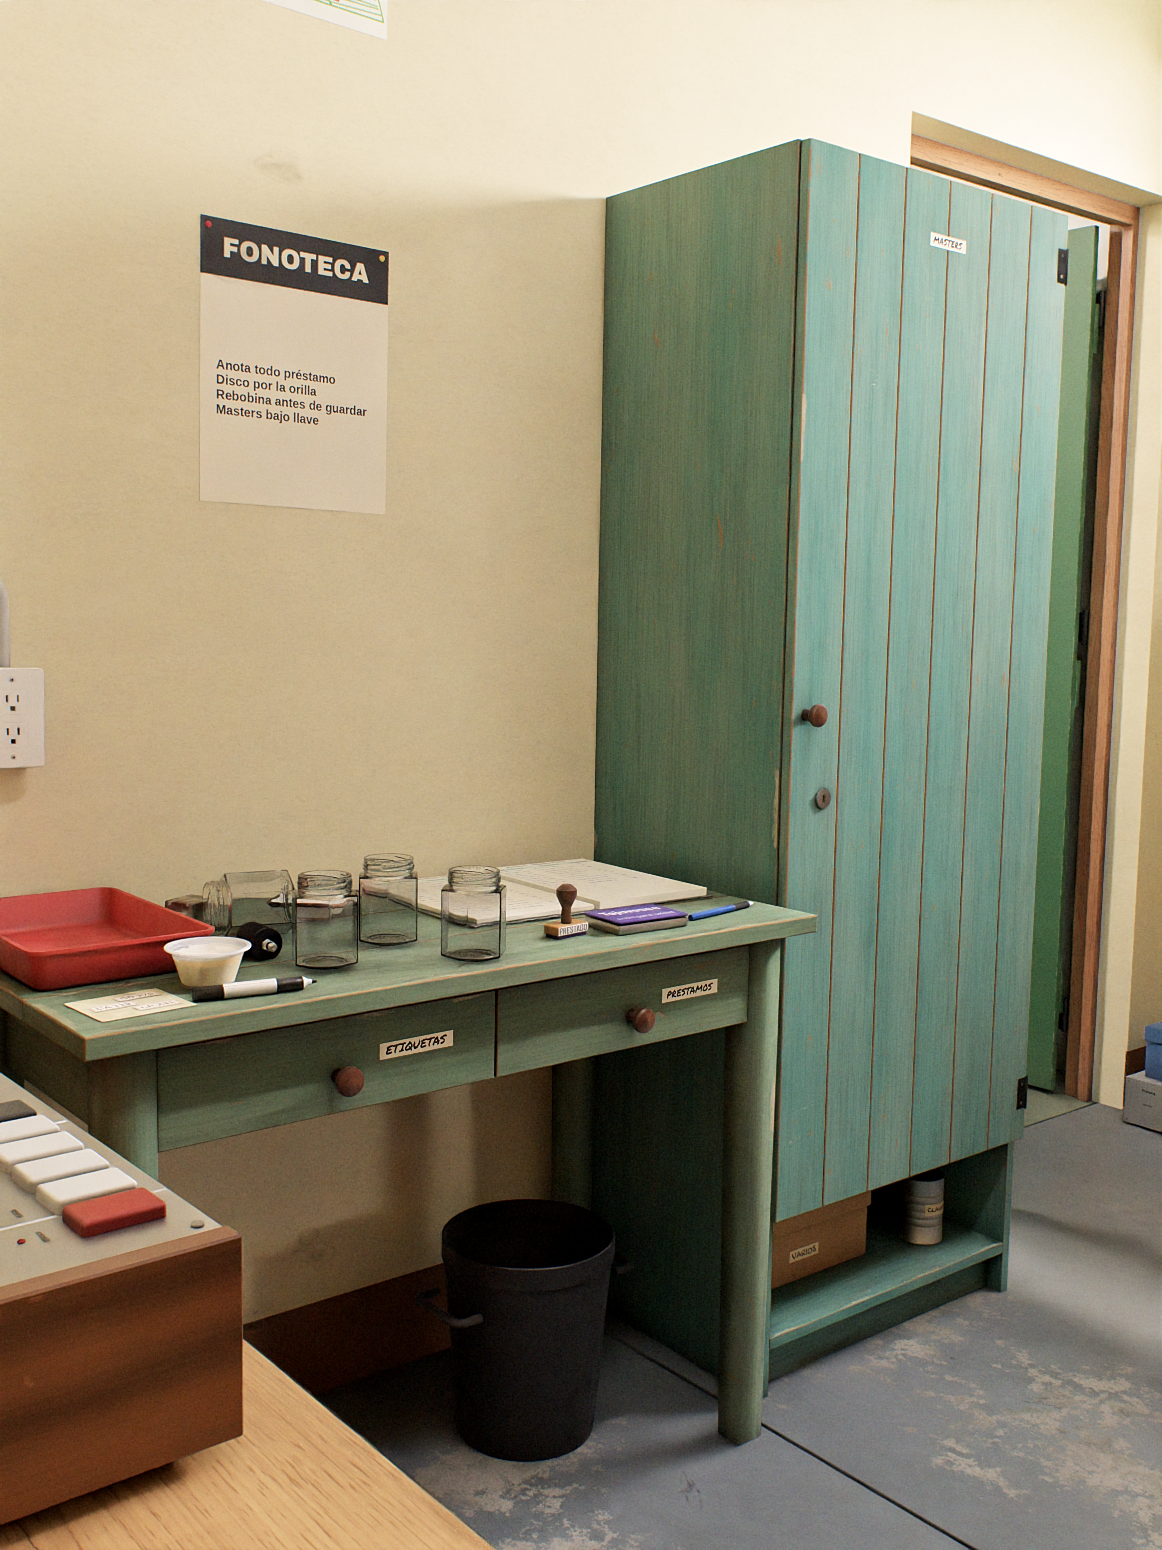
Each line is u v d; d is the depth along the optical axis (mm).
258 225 1985
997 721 2391
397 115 2098
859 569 2153
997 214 2275
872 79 2688
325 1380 2213
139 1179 626
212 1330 565
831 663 2135
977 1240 2574
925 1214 2546
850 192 2071
